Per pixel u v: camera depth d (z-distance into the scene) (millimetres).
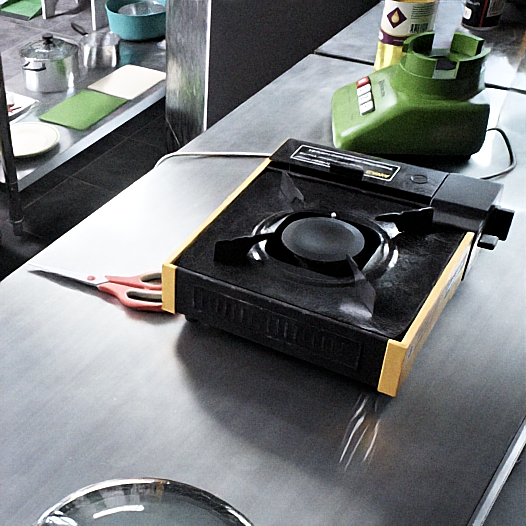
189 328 944
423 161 1192
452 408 815
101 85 2918
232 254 903
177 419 834
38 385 891
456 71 1131
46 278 1046
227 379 873
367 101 1212
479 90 1158
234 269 892
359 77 1434
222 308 885
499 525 1596
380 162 1015
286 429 811
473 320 914
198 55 2047
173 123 2462
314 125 1310
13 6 4287
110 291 1002
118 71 3003
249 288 859
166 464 789
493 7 1513
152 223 1126
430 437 788
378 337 780
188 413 839
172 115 2460
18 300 1015
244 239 892
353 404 830
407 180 977
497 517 1610
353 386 849
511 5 1626
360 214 955
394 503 733
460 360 866
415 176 982
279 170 1042
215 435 812
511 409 808
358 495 742
